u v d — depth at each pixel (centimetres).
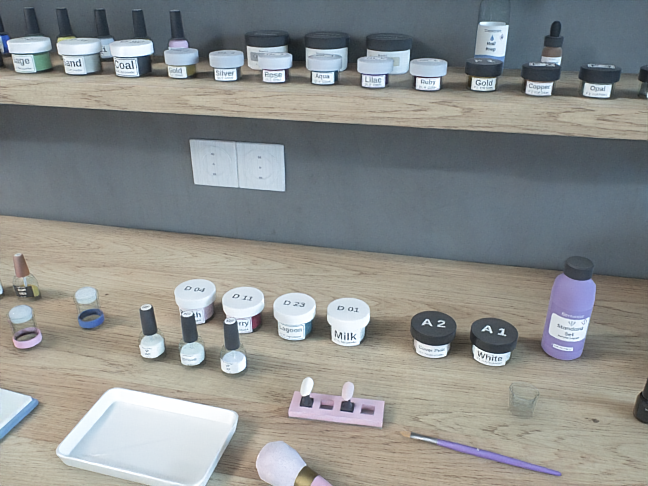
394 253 106.0
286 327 81.9
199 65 91.6
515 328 78.5
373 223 104.3
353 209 103.9
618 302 90.8
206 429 67.9
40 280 97.7
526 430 67.9
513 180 95.4
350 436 67.3
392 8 87.7
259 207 107.8
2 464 64.2
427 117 73.8
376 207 102.8
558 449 65.4
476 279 97.0
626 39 82.9
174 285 96.0
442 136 94.7
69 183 114.6
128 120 105.7
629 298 91.7
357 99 74.7
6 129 112.2
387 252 106.3
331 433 67.7
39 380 76.1
